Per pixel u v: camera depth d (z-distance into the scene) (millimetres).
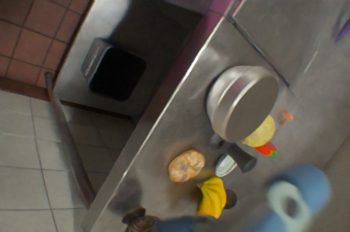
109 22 852
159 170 448
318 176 57
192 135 441
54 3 865
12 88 872
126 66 939
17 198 482
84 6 950
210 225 75
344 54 616
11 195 477
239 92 324
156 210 553
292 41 435
